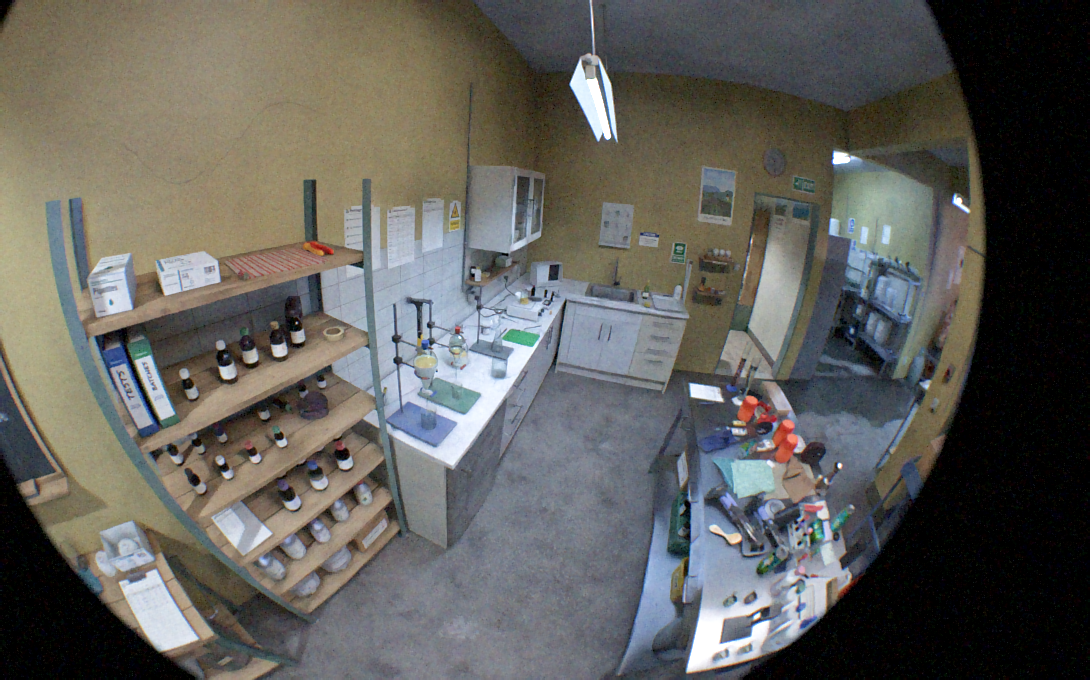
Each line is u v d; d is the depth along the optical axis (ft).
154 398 1.151
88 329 0.748
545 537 3.959
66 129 0.787
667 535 2.964
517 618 2.252
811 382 6.227
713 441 3.024
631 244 9.813
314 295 3.508
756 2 3.063
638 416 7.274
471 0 5.702
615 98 9.261
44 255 0.715
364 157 4.008
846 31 1.844
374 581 2.847
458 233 6.659
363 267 2.942
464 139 6.375
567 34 7.027
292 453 2.224
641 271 9.755
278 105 2.718
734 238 7.982
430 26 4.724
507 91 8.158
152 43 1.306
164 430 1.154
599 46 7.421
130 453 0.803
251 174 2.603
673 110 8.382
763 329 9.584
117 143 1.295
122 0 0.823
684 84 7.997
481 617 2.306
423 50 4.697
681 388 8.228
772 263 9.762
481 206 6.671
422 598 2.640
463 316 7.379
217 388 1.792
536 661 1.327
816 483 1.359
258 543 1.611
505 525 4.316
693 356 9.056
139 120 1.440
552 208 10.984
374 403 3.212
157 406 1.159
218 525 1.587
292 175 3.058
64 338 0.843
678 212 8.876
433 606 2.497
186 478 1.421
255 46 2.272
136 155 1.489
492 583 3.009
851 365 5.806
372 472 4.117
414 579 3.019
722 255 7.883
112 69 1.042
